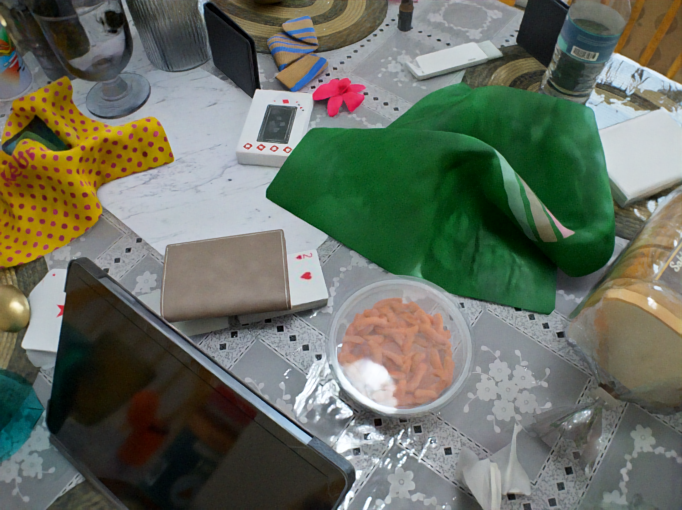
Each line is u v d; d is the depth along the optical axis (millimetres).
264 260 487
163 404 336
